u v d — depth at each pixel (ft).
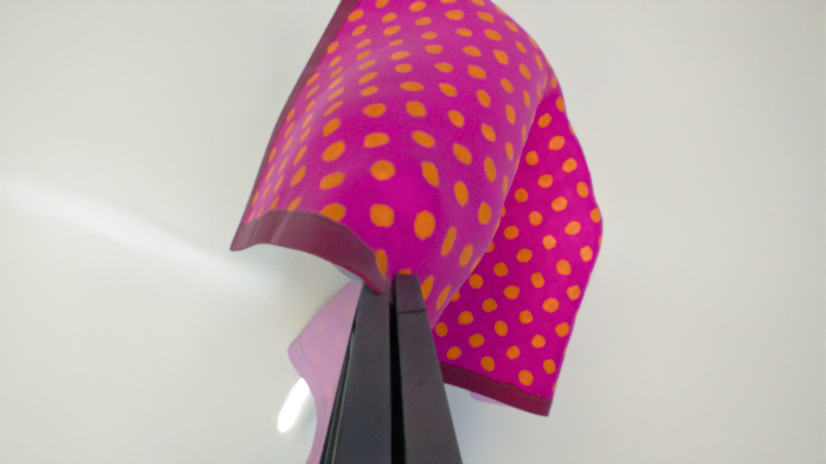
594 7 0.650
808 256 0.707
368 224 0.308
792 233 0.702
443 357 0.647
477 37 0.489
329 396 0.572
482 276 0.643
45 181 0.583
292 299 0.625
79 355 0.598
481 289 0.644
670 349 0.689
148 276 0.603
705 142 0.679
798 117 0.693
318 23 0.610
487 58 0.468
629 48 0.659
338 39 0.555
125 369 0.605
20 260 0.585
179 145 0.599
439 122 0.381
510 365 0.639
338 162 0.349
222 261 0.612
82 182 0.588
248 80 0.604
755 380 0.708
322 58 0.553
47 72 0.577
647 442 0.693
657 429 0.694
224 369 0.619
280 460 0.634
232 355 0.620
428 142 0.360
